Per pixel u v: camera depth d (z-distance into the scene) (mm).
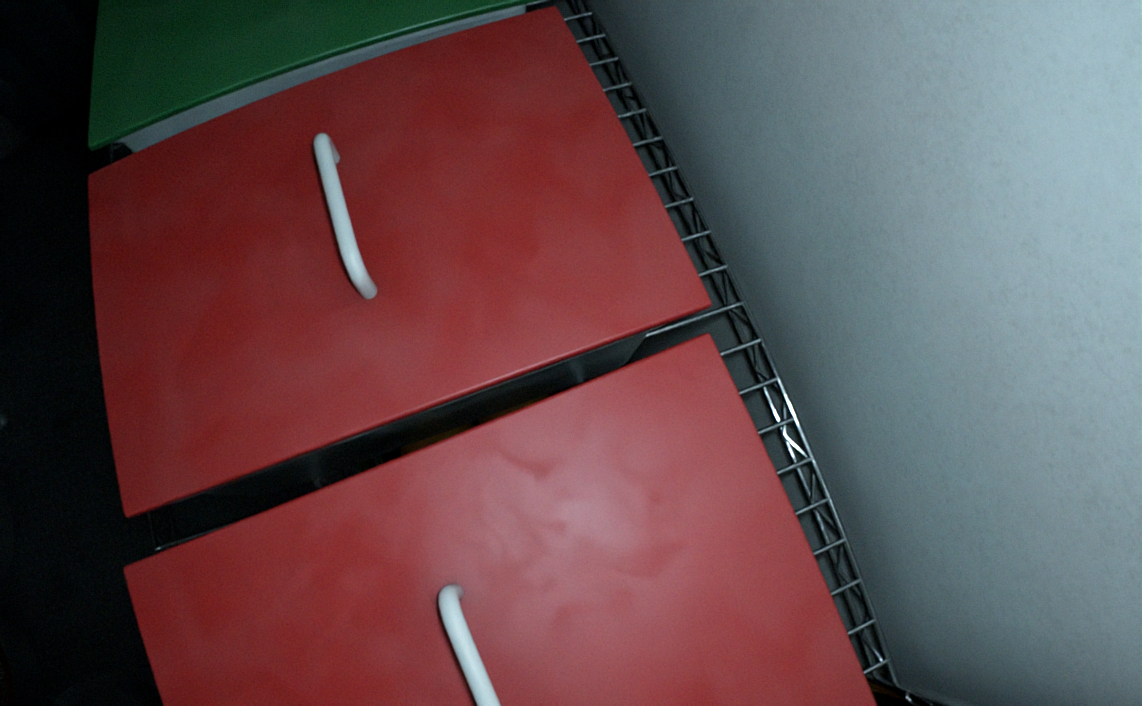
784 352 416
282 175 303
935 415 275
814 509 401
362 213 297
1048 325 192
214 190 301
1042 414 206
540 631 246
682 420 270
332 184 270
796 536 257
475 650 220
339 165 304
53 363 1638
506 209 297
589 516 259
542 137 309
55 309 1687
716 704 238
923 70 208
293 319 281
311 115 313
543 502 261
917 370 279
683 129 447
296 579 250
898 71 222
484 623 247
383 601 248
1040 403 206
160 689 235
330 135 309
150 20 339
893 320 286
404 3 336
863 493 365
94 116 317
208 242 293
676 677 241
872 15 222
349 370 275
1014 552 239
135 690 1088
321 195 299
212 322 281
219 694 235
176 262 290
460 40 327
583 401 272
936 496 290
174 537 391
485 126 311
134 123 315
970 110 194
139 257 291
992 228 205
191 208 298
